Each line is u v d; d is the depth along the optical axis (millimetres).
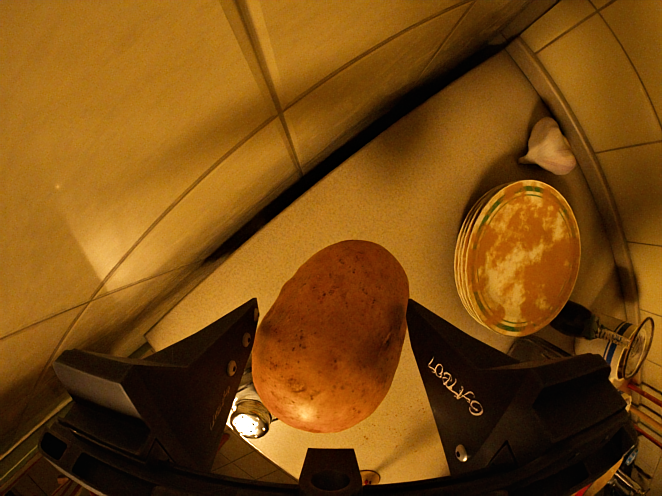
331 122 193
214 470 1287
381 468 309
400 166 272
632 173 202
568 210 242
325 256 134
